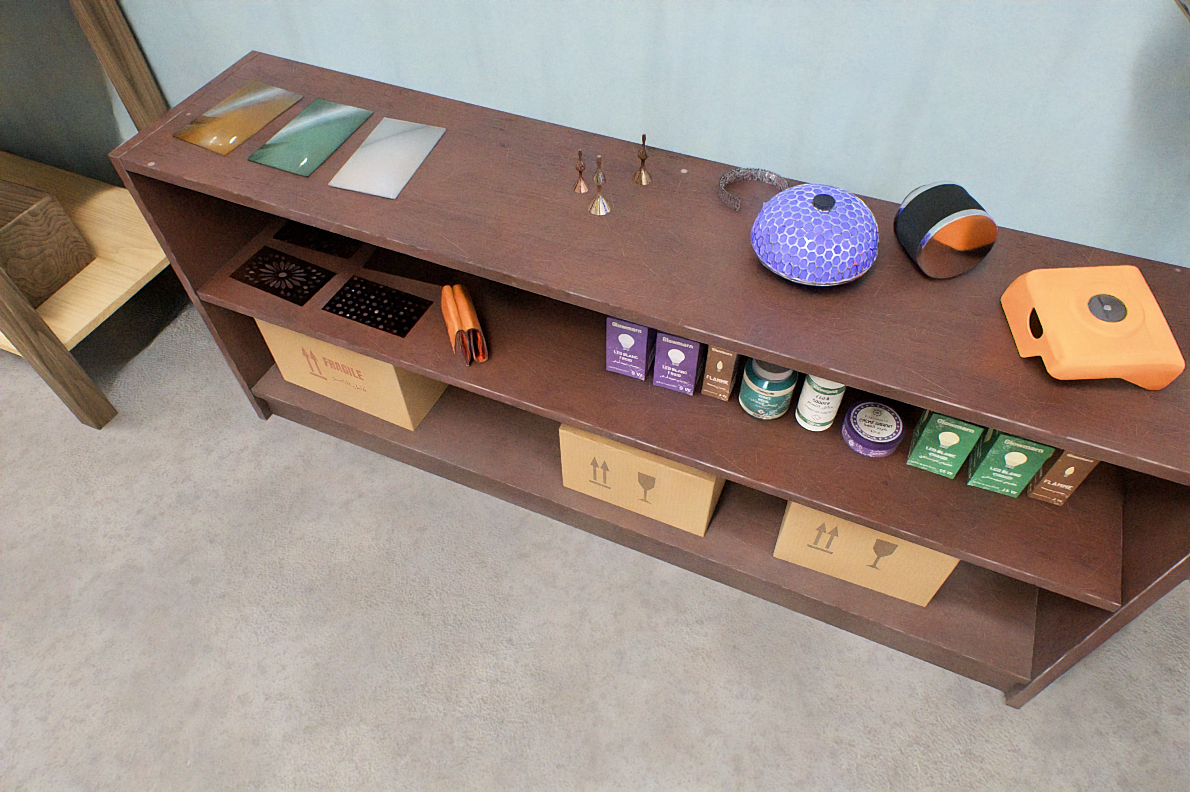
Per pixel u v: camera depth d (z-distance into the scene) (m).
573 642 1.314
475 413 1.492
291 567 1.407
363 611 1.353
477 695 1.262
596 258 0.986
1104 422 0.817
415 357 1.235
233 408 1.635
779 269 0.915
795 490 1.073
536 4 1.076
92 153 1.784
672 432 1.137
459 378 1.207
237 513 1.478
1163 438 0.804
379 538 1.441
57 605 1.371
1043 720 1.230
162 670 1.297
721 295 0.942
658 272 0.969
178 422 1.614
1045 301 0.833
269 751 1.216
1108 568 0.998
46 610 1.366
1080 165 0.946
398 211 1.050
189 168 1.114
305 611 1.355
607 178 1.089
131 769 1.204
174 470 1.541
